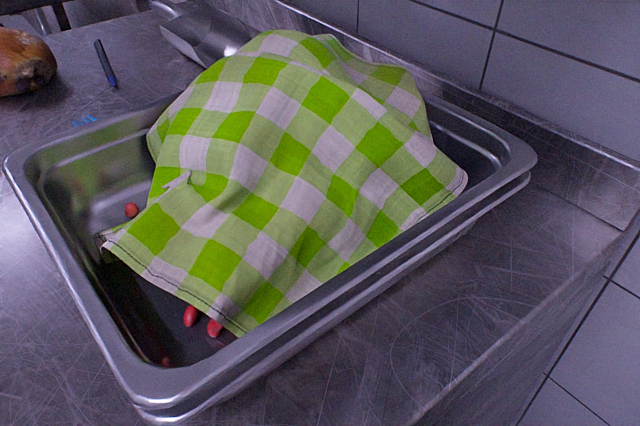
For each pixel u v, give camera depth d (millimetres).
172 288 289
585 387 595
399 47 591
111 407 305
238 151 311
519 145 366
